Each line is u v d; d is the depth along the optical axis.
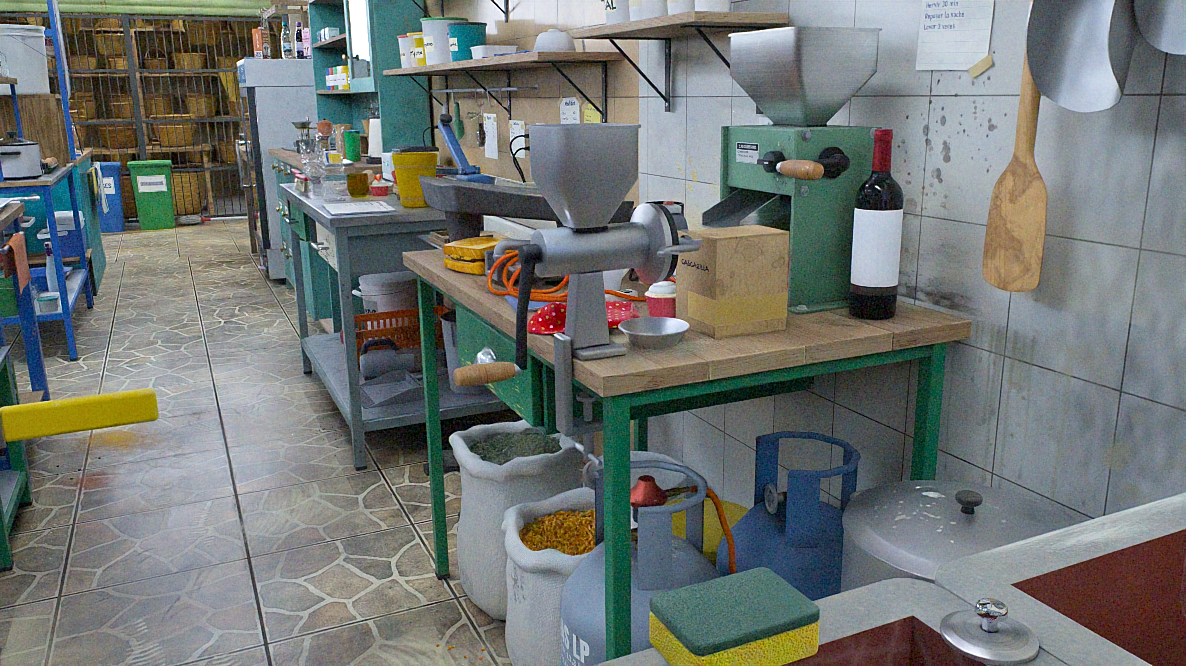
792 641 0.577
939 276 1.559
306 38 5.935
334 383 3.446
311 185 3.603
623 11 2.152
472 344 1.840
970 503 1.156
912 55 1.556
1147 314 1.229
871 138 1.556
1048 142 1.337
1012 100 1.385
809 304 1.579
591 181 1.197
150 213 8.741
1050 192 1.344
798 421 1.974
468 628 2.154
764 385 1.736
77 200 5.801
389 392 3.321
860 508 1.224
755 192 1.743
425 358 2.221
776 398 2.038
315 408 3.690
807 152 1.507
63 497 2.895
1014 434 1.454
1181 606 0.777
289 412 3.648
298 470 3.079
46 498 2.889
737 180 1.677
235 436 3.397
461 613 2.217
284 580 2.379
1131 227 1.236
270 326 5.023
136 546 2.571
